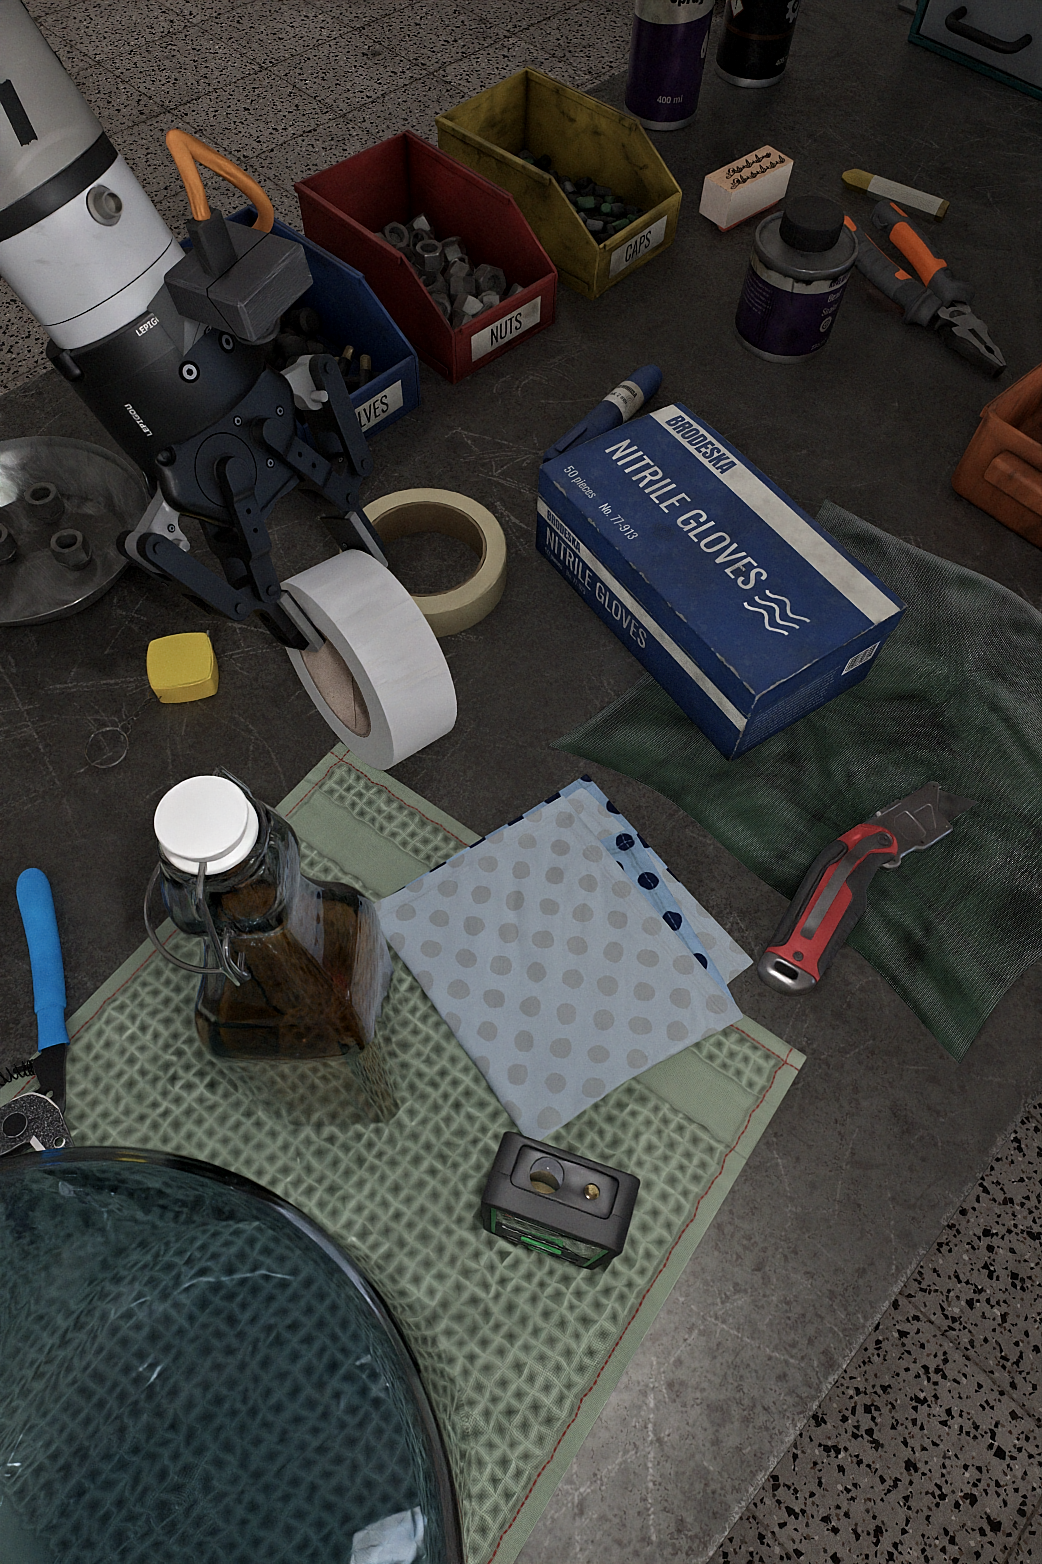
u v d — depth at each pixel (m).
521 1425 0.405
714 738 0.562
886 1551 1.068
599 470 0.578
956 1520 1.083
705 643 0.518
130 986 0.489
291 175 2.285
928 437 0.701
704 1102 0.470
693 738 0.571
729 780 0.558
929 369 0.737
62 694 0.575
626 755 0.564
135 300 0.366
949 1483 1.099
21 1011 0.484
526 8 2.701
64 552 0.588
